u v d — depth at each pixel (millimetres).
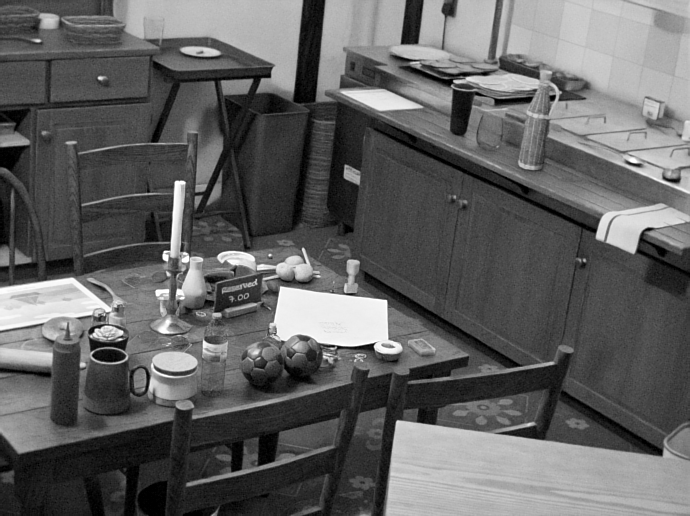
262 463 3750
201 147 5897
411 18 5976
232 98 5842
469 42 5694
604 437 4374
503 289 4659
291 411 2311
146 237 5659
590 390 4373
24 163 4945
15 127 4973
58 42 4915
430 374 3012
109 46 4943
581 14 5133
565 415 4495
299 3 5931
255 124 5621
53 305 3064
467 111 4529
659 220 3897
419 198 4979
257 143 5640
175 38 5618
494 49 5385
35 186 4924
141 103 5070
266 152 5666
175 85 5168
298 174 5816
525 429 2614
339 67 6186
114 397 2602
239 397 2744
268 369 2757
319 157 5887
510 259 4610
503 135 4591
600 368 4322
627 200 4062
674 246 3712
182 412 2173
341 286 3380
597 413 4457
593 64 5115
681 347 4033
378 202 5190
